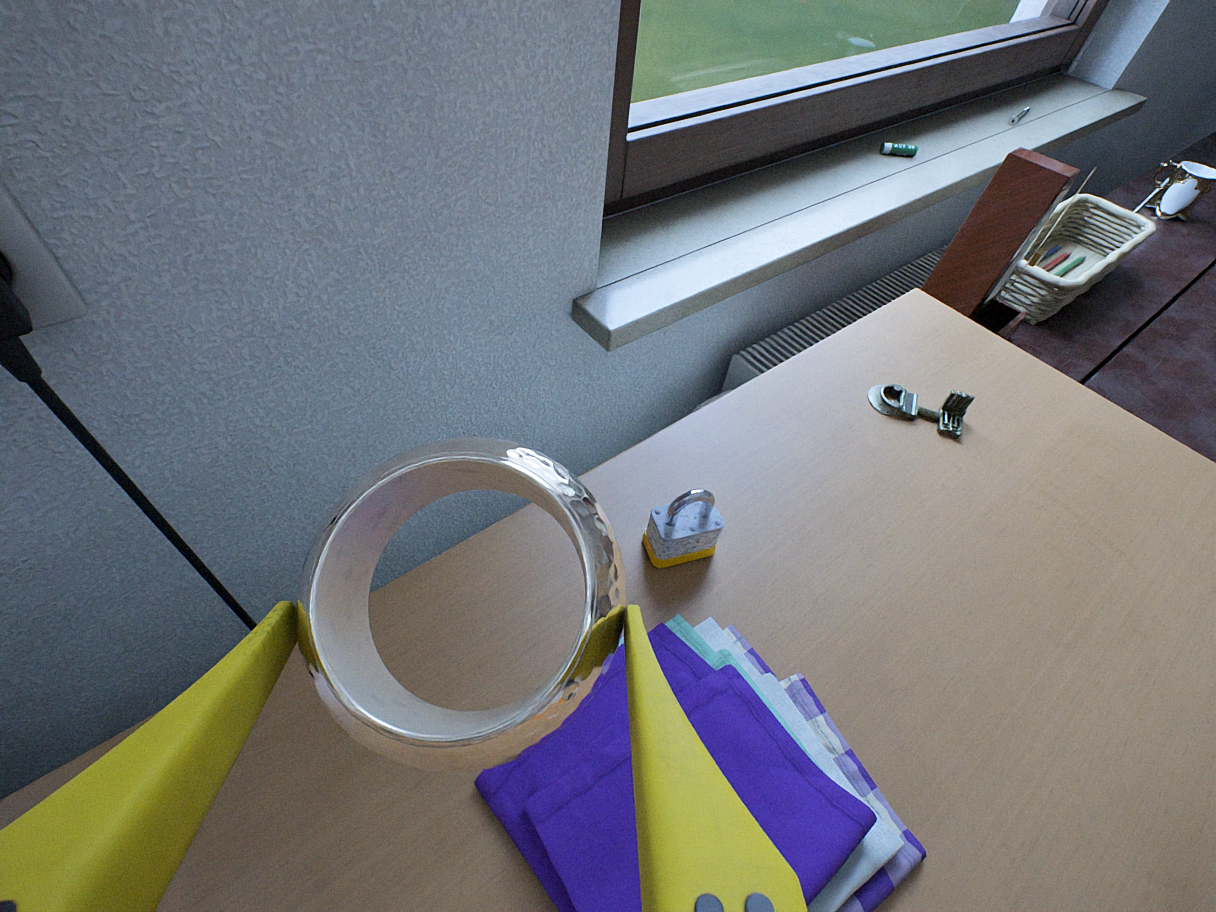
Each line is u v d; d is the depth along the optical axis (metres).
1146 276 0.884
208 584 0.506
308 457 0.485
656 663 0.138
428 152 0.385
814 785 0.274
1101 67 1.143
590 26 0.399
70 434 0.358
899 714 0.314
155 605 0.484
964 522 0.401
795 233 0.677
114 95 0.275
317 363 0.434
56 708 0.489
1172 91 1.440
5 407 0.328
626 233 0.645
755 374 0.756
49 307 0.301
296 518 0.521
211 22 0.279
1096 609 0.366
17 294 0.290
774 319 0.867
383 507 0.163
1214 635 0.361
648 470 0.408
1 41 0.243
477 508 0.693
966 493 0.418
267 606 0.572
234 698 0.129
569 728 0.287
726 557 0.368
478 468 0.162
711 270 0.612
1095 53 1.141
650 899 0.096
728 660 0.319
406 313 0.455
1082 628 0.356
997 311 0.718
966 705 0.320
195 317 0.360
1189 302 0.852
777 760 0.280
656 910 0.092
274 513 0.501
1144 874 0.275
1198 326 0.812
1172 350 0.770
